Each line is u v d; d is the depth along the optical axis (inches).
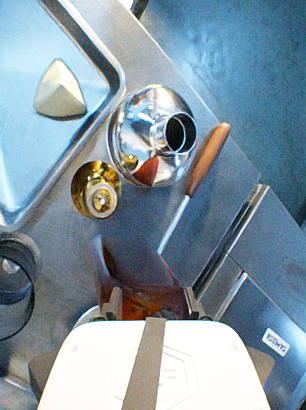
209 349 4.93
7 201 13.14
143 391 3.64
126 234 15.58
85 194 11.27
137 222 15.71
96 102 13.96
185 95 15.64
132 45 14.20
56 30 12.81
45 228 13.98
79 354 4.78
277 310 20.19
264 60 56.17
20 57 12.44
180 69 50.03
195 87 51.58
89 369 4.40
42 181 13.43
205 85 52.24
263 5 54.29
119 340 5.14
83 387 4.03
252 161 58.60
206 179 16.90
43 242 14.04
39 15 12.45
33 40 12.52
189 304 7.62
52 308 14.68
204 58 51.38
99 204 10.99
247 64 54.86
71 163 13.99
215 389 4.02
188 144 11.36
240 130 56.43
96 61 13.41
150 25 46.96
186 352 4.82
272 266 19.91
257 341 19.91
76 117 13.73
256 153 58.68
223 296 18.67
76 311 15.18
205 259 17.71
